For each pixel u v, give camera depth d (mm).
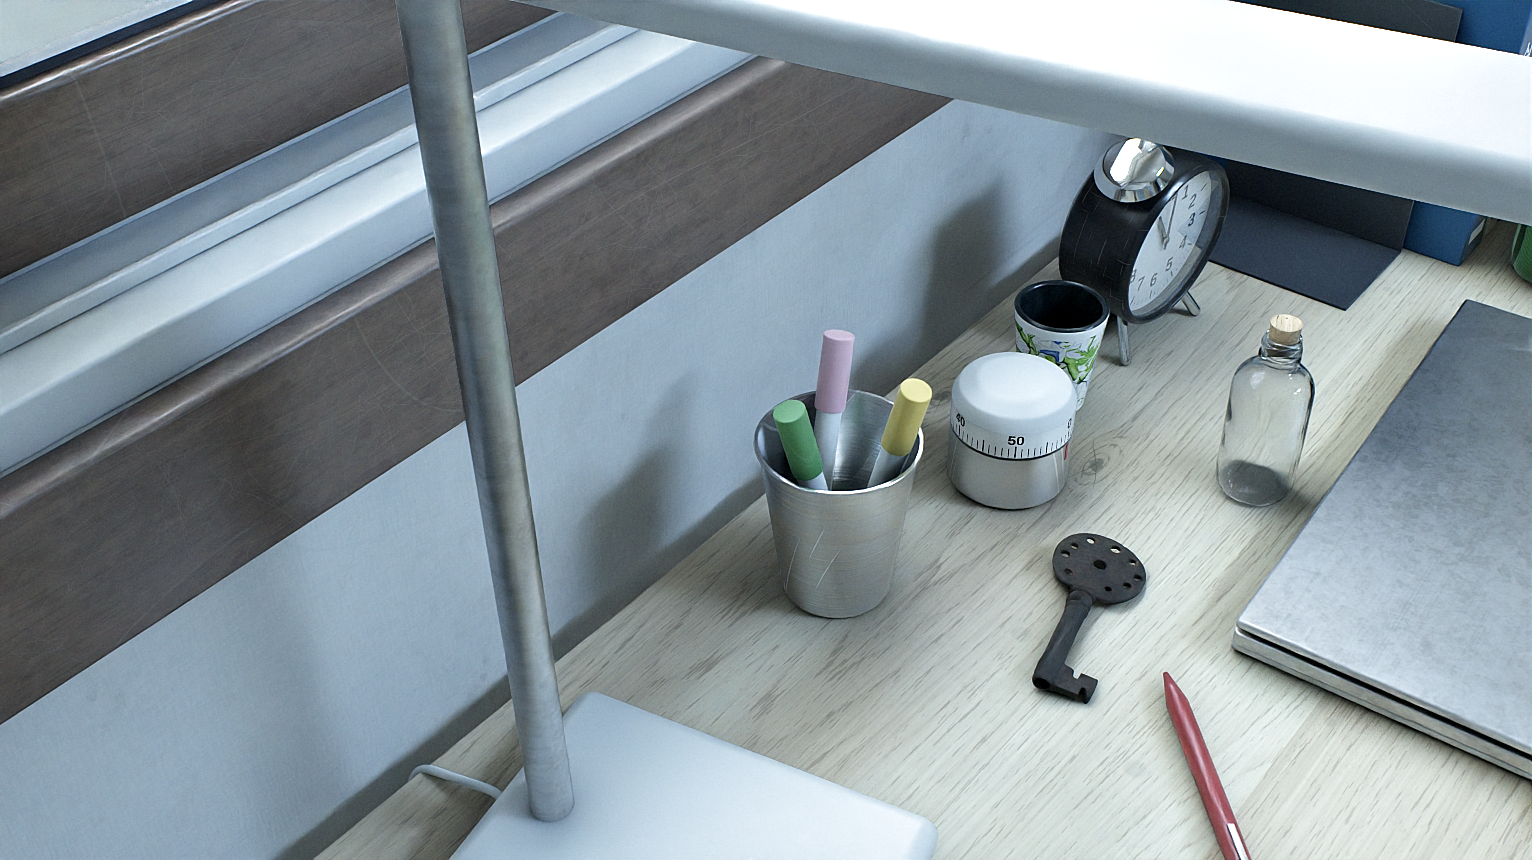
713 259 810
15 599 543
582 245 699
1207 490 869
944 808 710
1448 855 688
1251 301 1005
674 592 815
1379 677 738
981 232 1021
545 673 635
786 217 846
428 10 471
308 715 705
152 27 595
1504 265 1032
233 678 662
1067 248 928
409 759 772
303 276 612
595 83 707
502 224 658
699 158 740
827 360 771
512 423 564
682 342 816
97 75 577
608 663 779
